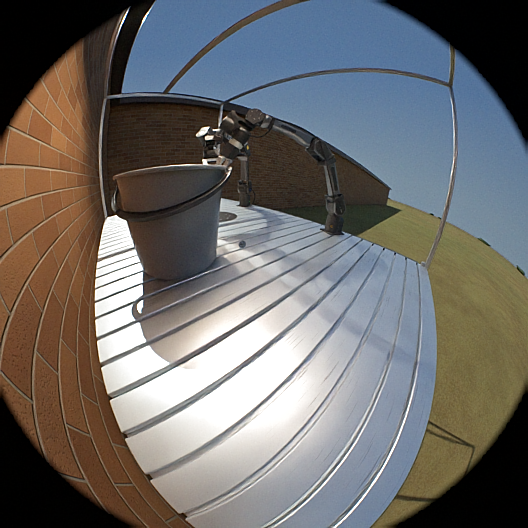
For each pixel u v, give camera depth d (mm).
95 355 333
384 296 370
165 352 212
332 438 124
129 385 153
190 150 2877
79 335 285
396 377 184
